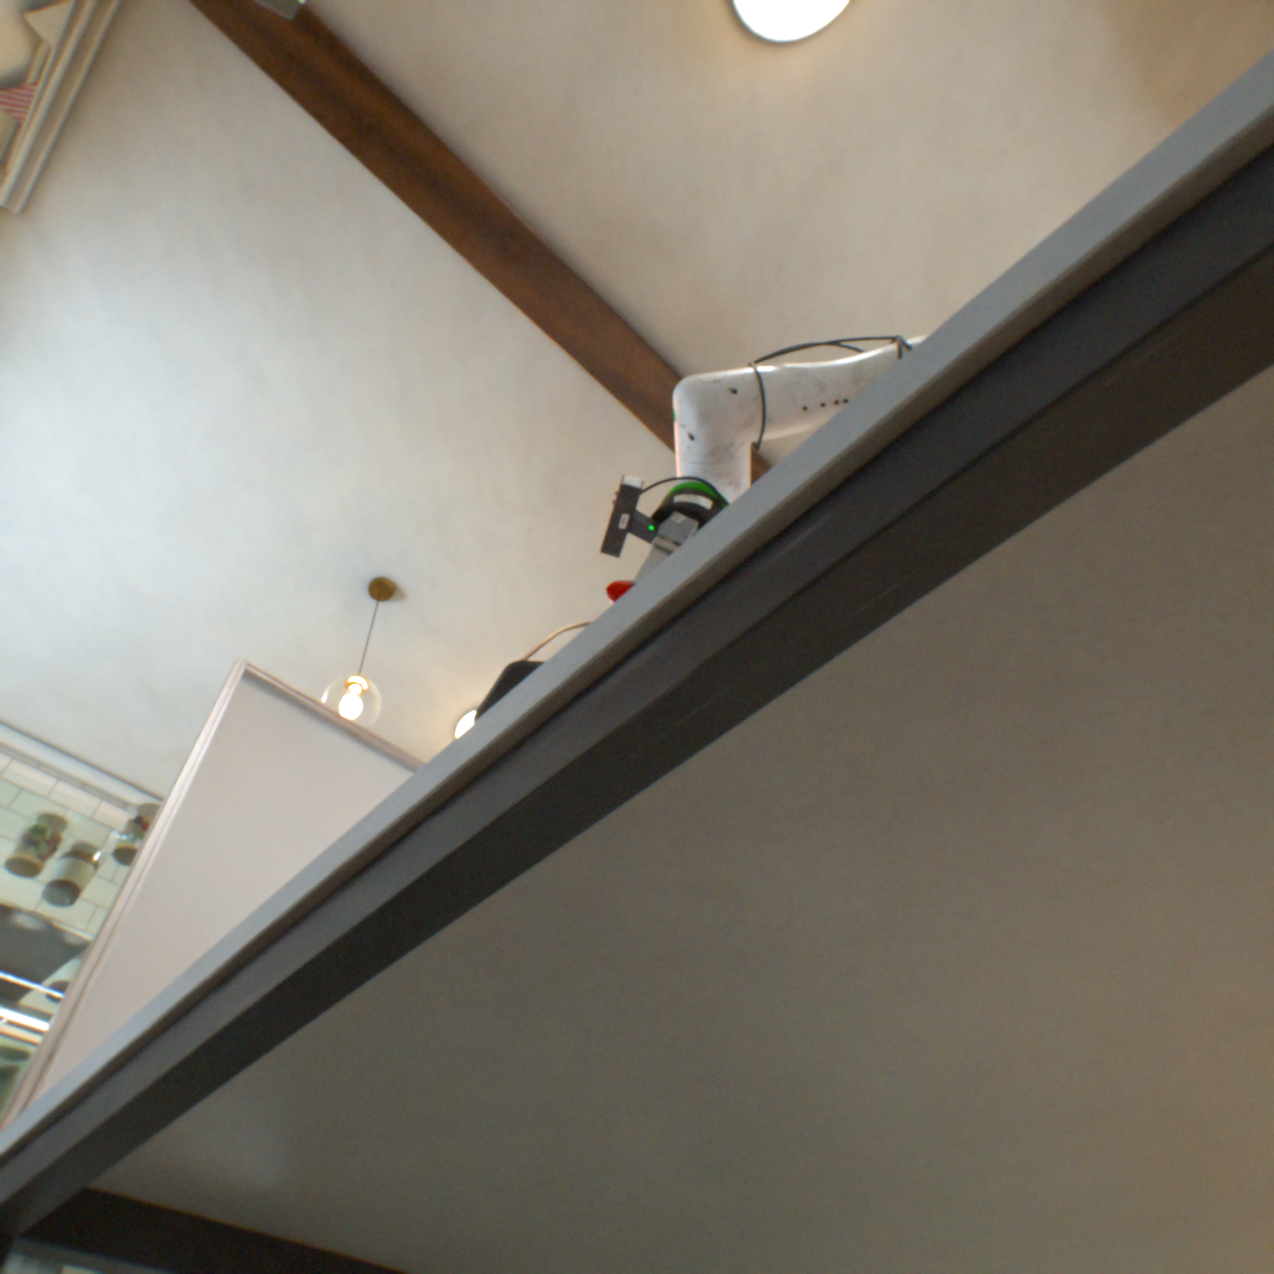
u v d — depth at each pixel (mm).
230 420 2304
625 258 2045
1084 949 476
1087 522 308
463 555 2574
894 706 365
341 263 2052
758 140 1891
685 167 1924
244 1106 602
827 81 1825
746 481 996
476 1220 733
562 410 2286
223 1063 478
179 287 2087
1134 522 308
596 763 328
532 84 1826
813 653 294
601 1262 793
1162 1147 626
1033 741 377
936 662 349
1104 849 422
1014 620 336
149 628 2749
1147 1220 712
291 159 1914
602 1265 798
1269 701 361
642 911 459
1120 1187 671
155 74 1817
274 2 932
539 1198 704
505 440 2340
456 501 2459
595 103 1847
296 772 1228
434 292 2095
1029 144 1902
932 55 1799
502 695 561
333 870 439
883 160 1917
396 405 2277
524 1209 718
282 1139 636
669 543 853
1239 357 230
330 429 2320
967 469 250
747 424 937
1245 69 1825
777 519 307
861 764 387
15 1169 615
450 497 2451
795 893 448
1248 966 482
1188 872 432
